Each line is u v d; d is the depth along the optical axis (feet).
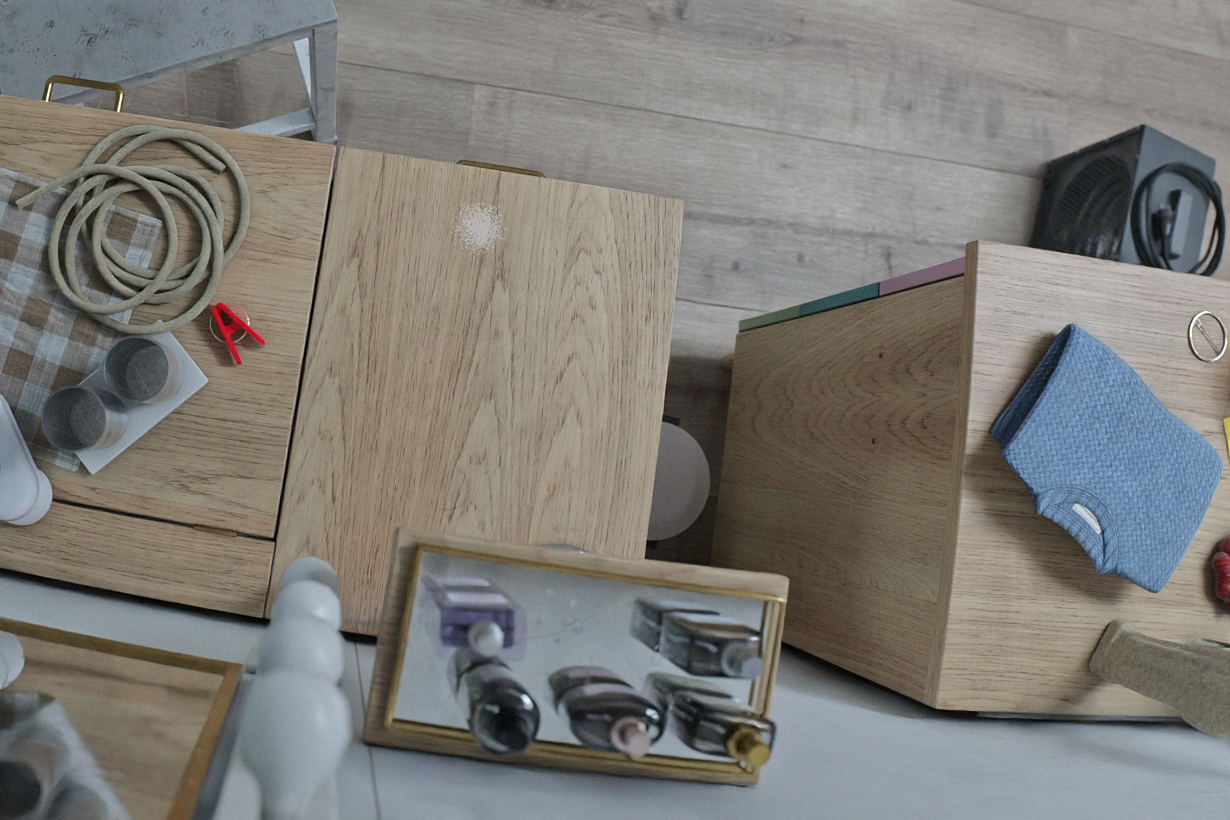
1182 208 5.245
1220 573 3.158
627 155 6.456
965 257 3.551
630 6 6.654
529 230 3.853
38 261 3.851
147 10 4.409
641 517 3.635
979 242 3.486
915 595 3.471
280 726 1.350
